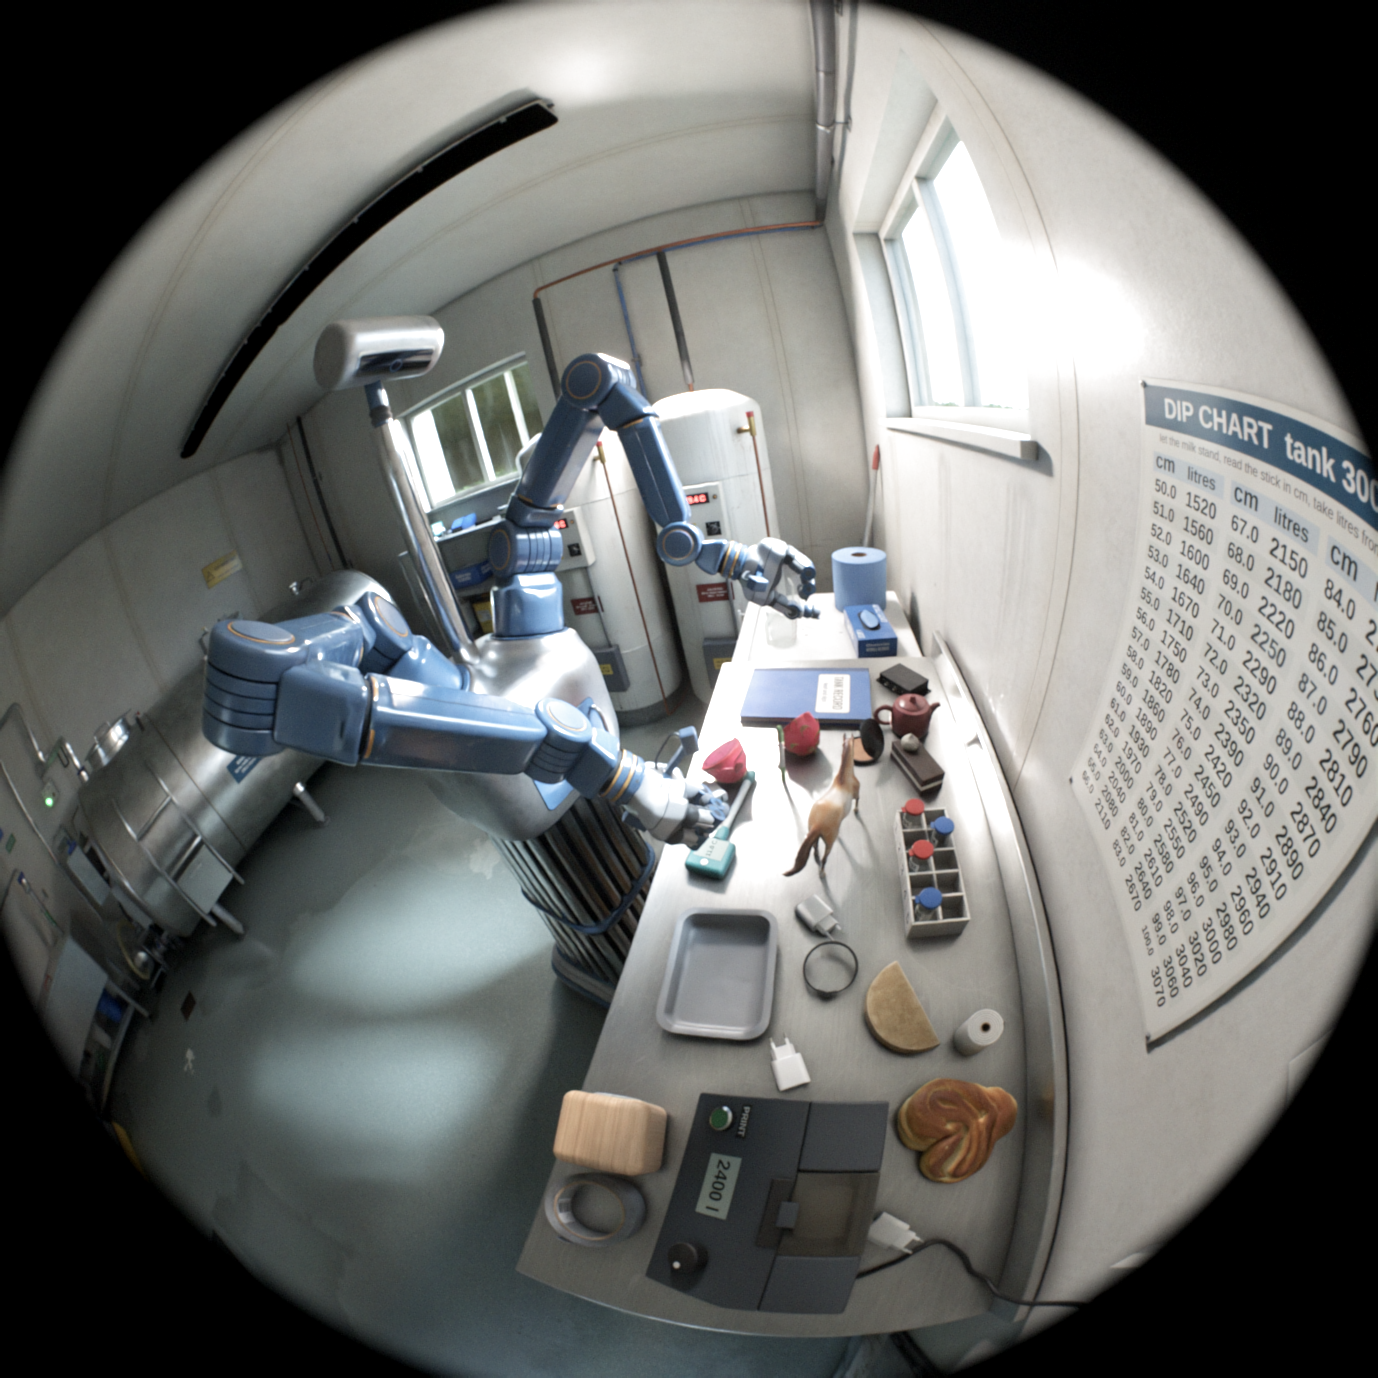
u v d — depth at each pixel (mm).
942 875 572
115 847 766
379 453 532
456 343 2002
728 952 589
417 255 1108
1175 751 226
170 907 1025
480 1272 401
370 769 2842
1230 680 154
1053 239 169
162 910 960
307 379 1798
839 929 571
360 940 1602
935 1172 238
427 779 758
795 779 857
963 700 825
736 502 1798
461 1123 922
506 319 1890
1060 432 352
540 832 757
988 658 748
